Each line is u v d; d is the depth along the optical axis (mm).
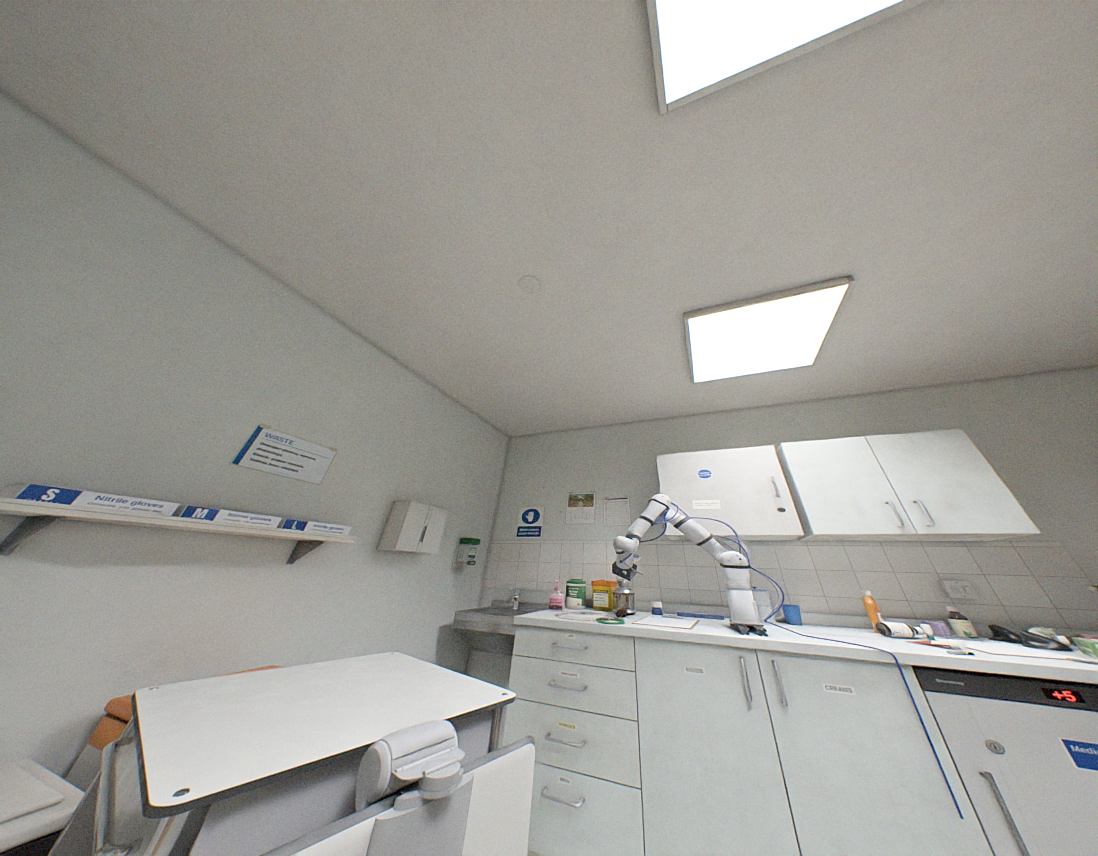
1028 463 1569
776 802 909
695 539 1448
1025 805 798
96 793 479
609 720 1130
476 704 530
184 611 961
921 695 923
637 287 1323
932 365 1727
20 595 739
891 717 920
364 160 940
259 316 1265
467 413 2373
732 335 1518
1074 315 1380
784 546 1725
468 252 1203
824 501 1511
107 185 963
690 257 1191
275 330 1308
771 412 2157
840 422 1972
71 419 839
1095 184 933
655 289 1330
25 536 725
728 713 1038
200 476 1040
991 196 971
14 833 507
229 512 983
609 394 2124
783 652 1070
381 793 351
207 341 1111
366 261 1254
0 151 810
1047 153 870
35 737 728
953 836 789
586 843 992
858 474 1522
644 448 2342
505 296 1391
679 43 691
